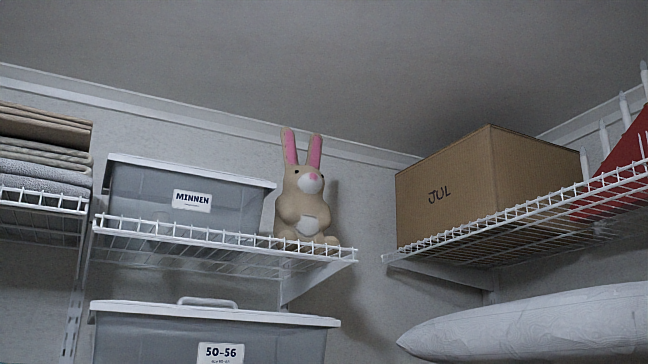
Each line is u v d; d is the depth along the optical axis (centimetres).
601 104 121.9
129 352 107.5
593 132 127.2
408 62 108.1
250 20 96.3
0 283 101.1
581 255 124.7
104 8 93.5
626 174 93.9
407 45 102.5
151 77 115.7
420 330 93.9
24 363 98.7
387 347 134.3
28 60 109.8
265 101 125.0
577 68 108.4
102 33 100.6
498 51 103.6
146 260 109.1
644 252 110.2
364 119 132.7
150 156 122.8
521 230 110.8
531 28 96.4
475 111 127.3
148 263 114.9
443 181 121.5
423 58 106.6
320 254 99.1
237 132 133.5
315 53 105.8
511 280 144.1
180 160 125.8
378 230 144.6
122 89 120.6
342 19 95.5
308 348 124.9
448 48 103.1
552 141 137.0
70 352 102.8
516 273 142.9
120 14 95.1
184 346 112.7
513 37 99.1
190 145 128.1
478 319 82.3
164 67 111.7
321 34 99.8
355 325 132.3
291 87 118.6
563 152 120.7
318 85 117.6
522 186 110.0
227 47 104.5
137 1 91.7
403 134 140.4
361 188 146.5
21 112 76.7
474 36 99.2
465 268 145.1
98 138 118.7
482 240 116.3
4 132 80.0
